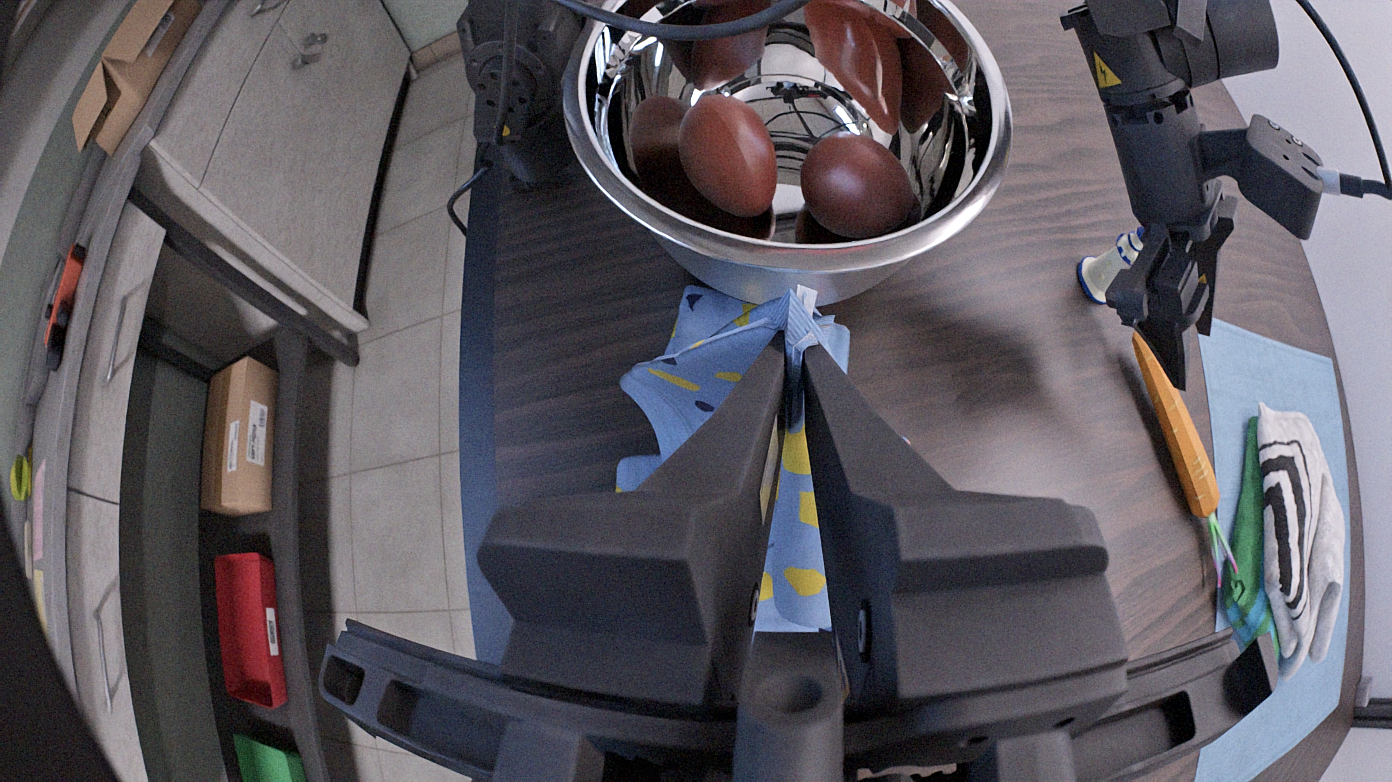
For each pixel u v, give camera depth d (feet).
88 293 0.847
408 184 4.280
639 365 0.755
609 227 1.096
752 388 0.329
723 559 0.227
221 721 2.303
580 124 0.671
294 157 2.693
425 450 3.595
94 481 0.916
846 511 0.254
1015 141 1.112
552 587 0.189
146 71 1.119
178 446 2.671
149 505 2.180
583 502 0.187
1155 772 0.711
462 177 4.217
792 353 0.364
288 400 2.934
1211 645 0.168
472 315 1.080
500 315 1.063
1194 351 0.948
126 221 1.121
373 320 3.922
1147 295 0.588
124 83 0.933
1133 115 0.546
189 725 1.999
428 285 3.950
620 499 0.204
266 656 2.455
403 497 3.515
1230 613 0.753
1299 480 0.634
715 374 0.635
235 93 1.875
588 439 0.985
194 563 2.668
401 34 4.211
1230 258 1.009
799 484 0.460
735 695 0.290
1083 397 0.945
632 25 0.590
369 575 3.376
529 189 1.136
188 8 1.330
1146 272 0.594
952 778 0.204
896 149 0.997
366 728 0.214
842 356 0.949
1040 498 0.166
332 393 3.784
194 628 2.465
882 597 0.184
